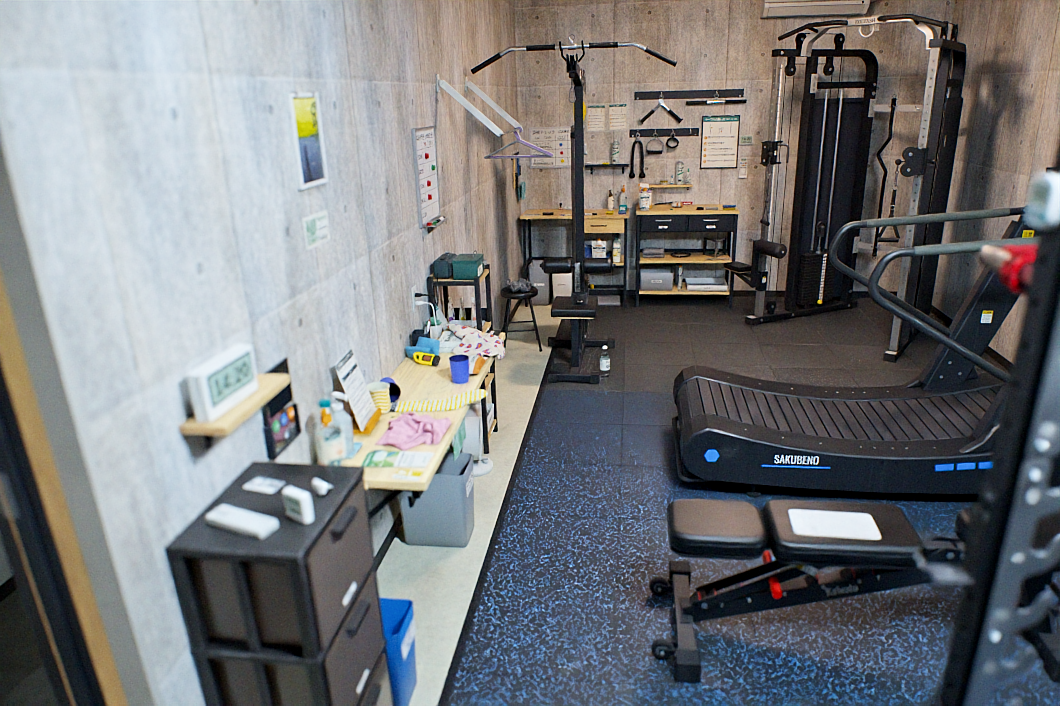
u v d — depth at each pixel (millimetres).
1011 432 1185
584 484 3585
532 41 6202
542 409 4456
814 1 5619
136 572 1509
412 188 3386
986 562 1258
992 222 5055
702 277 6712
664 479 3605
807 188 5791
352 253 2672
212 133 1758
